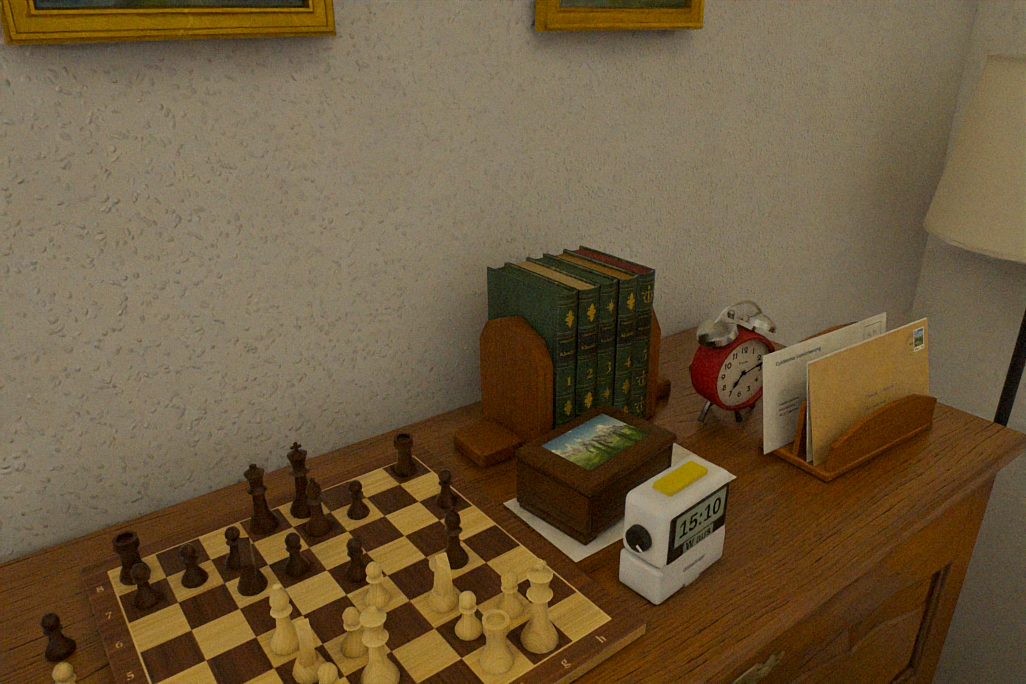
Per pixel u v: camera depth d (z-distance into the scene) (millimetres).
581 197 937
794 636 634
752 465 782
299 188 717
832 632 686
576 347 765
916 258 1554
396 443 737
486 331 812
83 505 691
